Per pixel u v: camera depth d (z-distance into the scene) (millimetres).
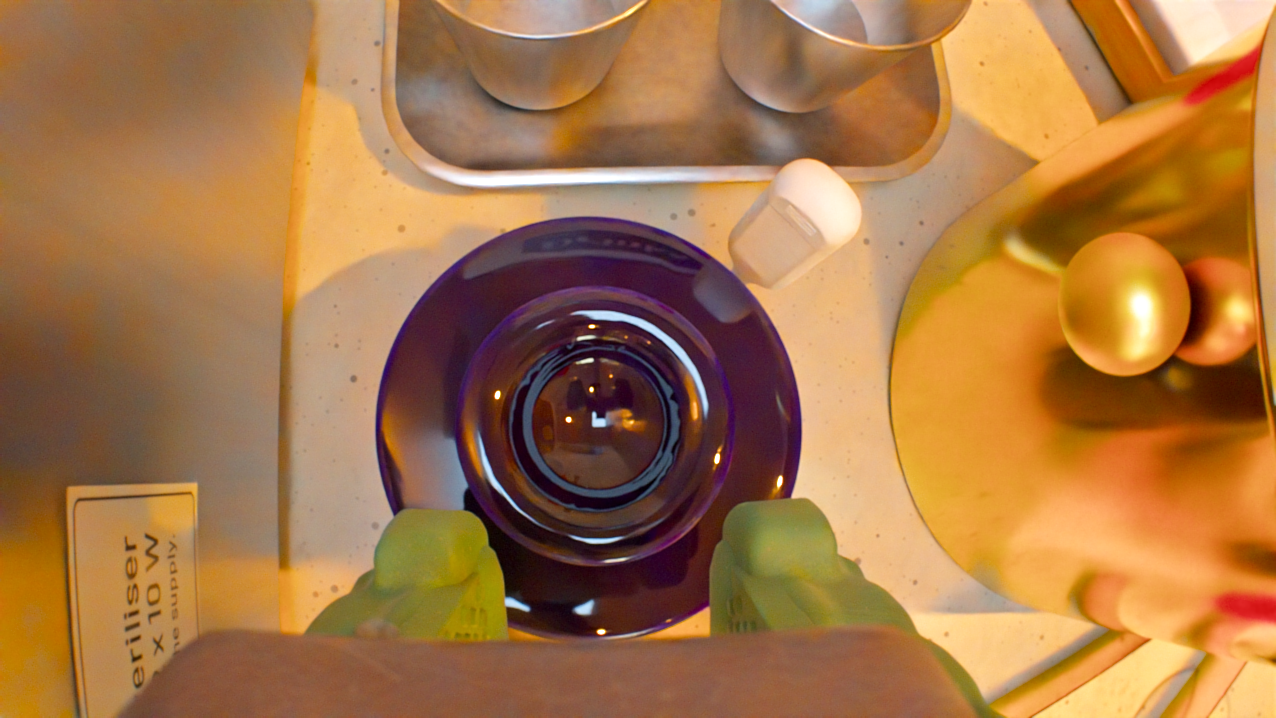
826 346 286
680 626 268
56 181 114
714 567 131
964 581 280
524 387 177
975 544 248
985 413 217
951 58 308
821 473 280
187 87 165
